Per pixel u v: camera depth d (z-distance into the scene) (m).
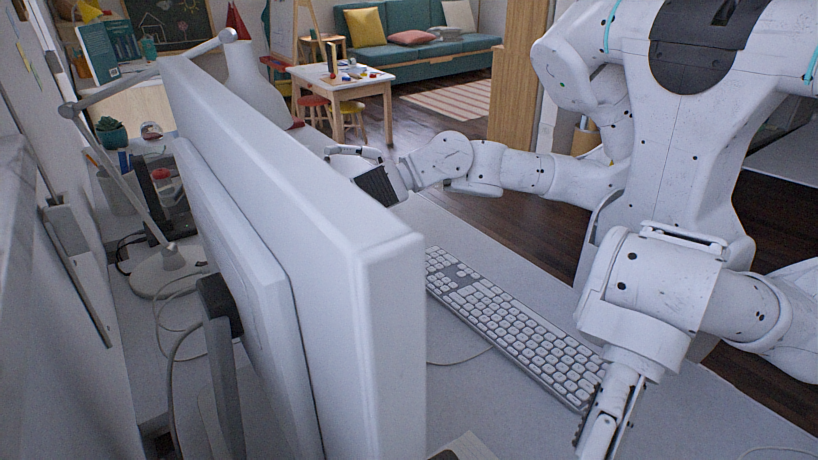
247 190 0.329
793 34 0.466
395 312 0.204
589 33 0.654
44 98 0.942
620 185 0.816
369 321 0.197
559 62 0.715
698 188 0.610
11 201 0.279
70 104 0.693
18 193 0.296
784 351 0.522
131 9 4.081
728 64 0.513
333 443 0.349
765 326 0.496
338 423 0.310
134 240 0.955
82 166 1.190
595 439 0.318
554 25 0.730
